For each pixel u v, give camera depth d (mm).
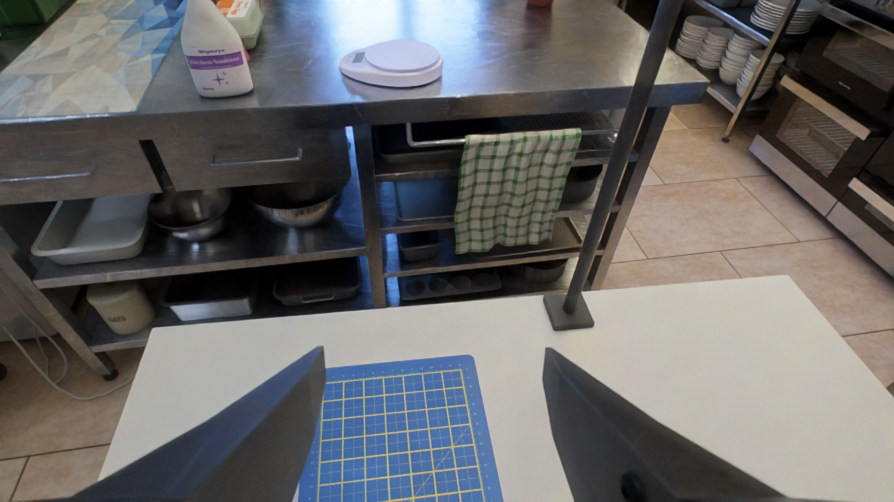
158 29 1199
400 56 1035
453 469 545
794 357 669
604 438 89
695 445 81
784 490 542
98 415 1432
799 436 587
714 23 2883
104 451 1358
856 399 625
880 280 1914
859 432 593
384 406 597
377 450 558
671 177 2376
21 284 1190
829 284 1891
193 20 864
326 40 1180
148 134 940
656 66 442
